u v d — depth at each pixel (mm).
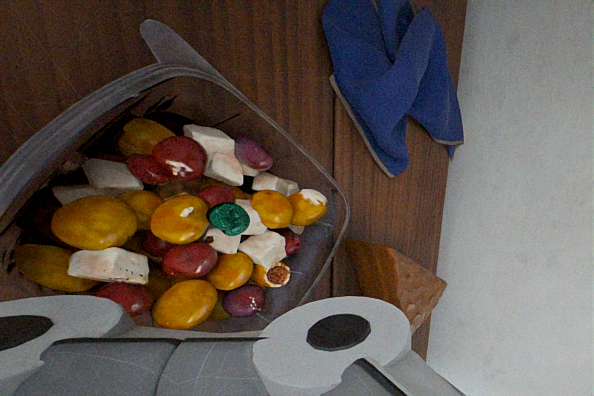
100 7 124
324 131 220
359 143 249
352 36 217
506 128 409
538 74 377
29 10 111
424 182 336
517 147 406
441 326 526
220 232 146
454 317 509
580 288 398
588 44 346
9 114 112
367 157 260
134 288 123
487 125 421
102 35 126
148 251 132
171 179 125
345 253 265
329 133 224
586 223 380
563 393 436
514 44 385
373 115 227
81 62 123
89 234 107
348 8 209
